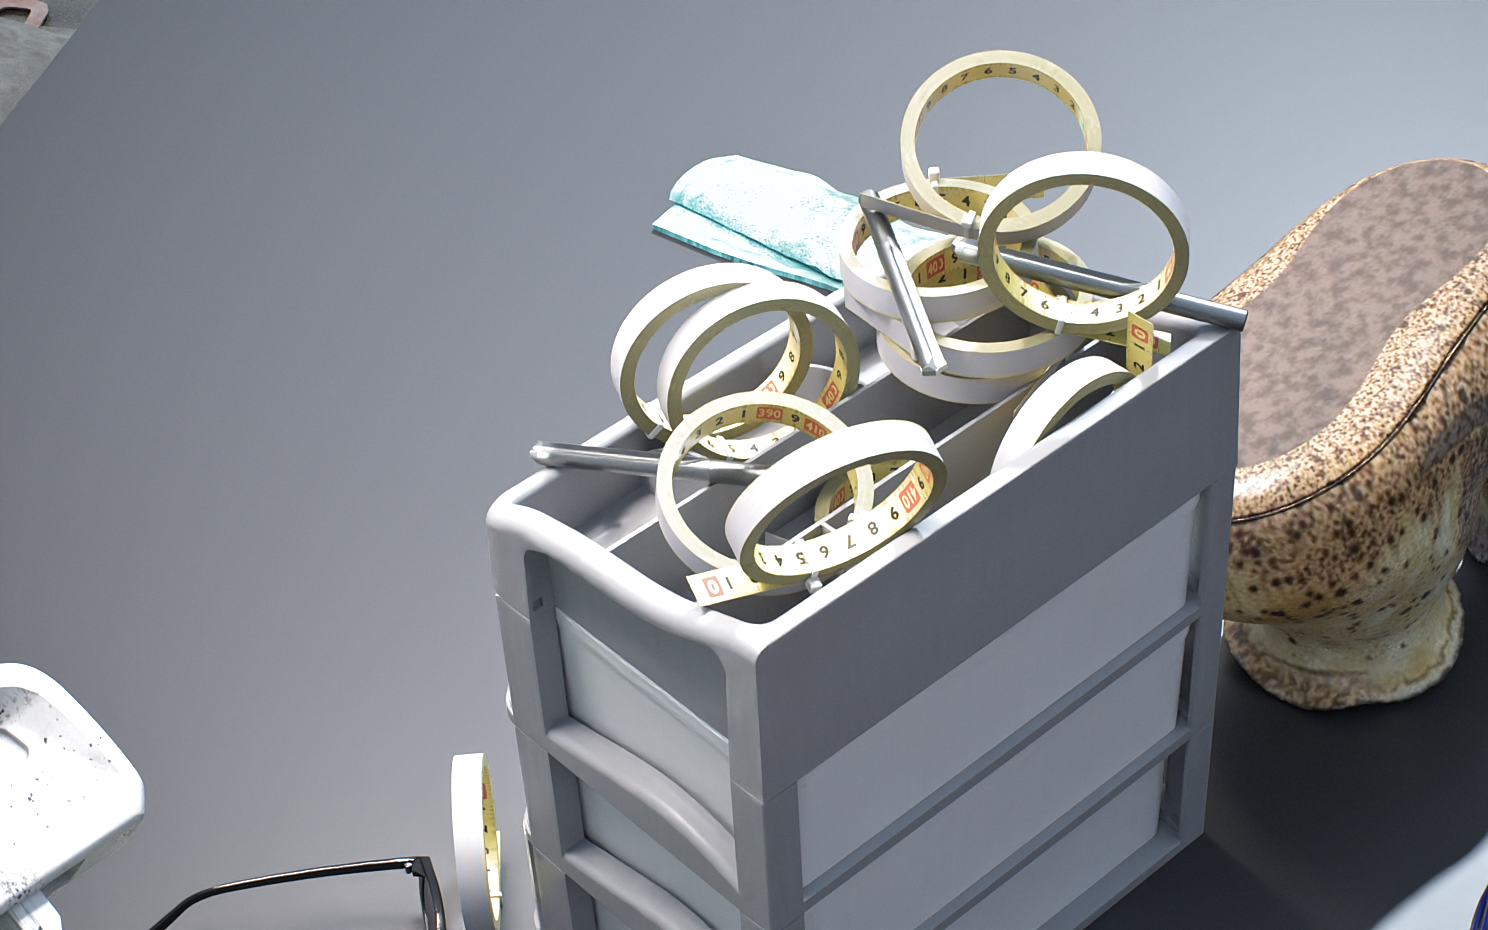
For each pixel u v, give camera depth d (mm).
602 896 1190
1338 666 1353
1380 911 1267
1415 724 1353
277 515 1508
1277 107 1753
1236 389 1133
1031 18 1844
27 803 971
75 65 1860
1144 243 1653
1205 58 1799
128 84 1839
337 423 1564
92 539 1501
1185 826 1291
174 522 1508
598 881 1186
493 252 1677
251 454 1547
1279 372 1267
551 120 1781
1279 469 1223
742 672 999
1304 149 1718
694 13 1868
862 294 1134
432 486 1520
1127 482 1107
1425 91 1760
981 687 1110
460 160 1752
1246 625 1382
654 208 1703
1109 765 1220
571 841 1202
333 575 1470
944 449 1105
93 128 1801
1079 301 1114
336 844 1328
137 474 1539
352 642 1432
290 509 1511
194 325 1638
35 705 985
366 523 1500
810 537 1070
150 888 1313
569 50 1842
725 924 1146
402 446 1546
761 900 1073
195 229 1711
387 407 1572
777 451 1116
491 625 1436
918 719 1088
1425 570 1263
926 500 1019
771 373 1192
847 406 1134
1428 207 1307
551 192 1721
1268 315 1298
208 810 1349
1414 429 1225
